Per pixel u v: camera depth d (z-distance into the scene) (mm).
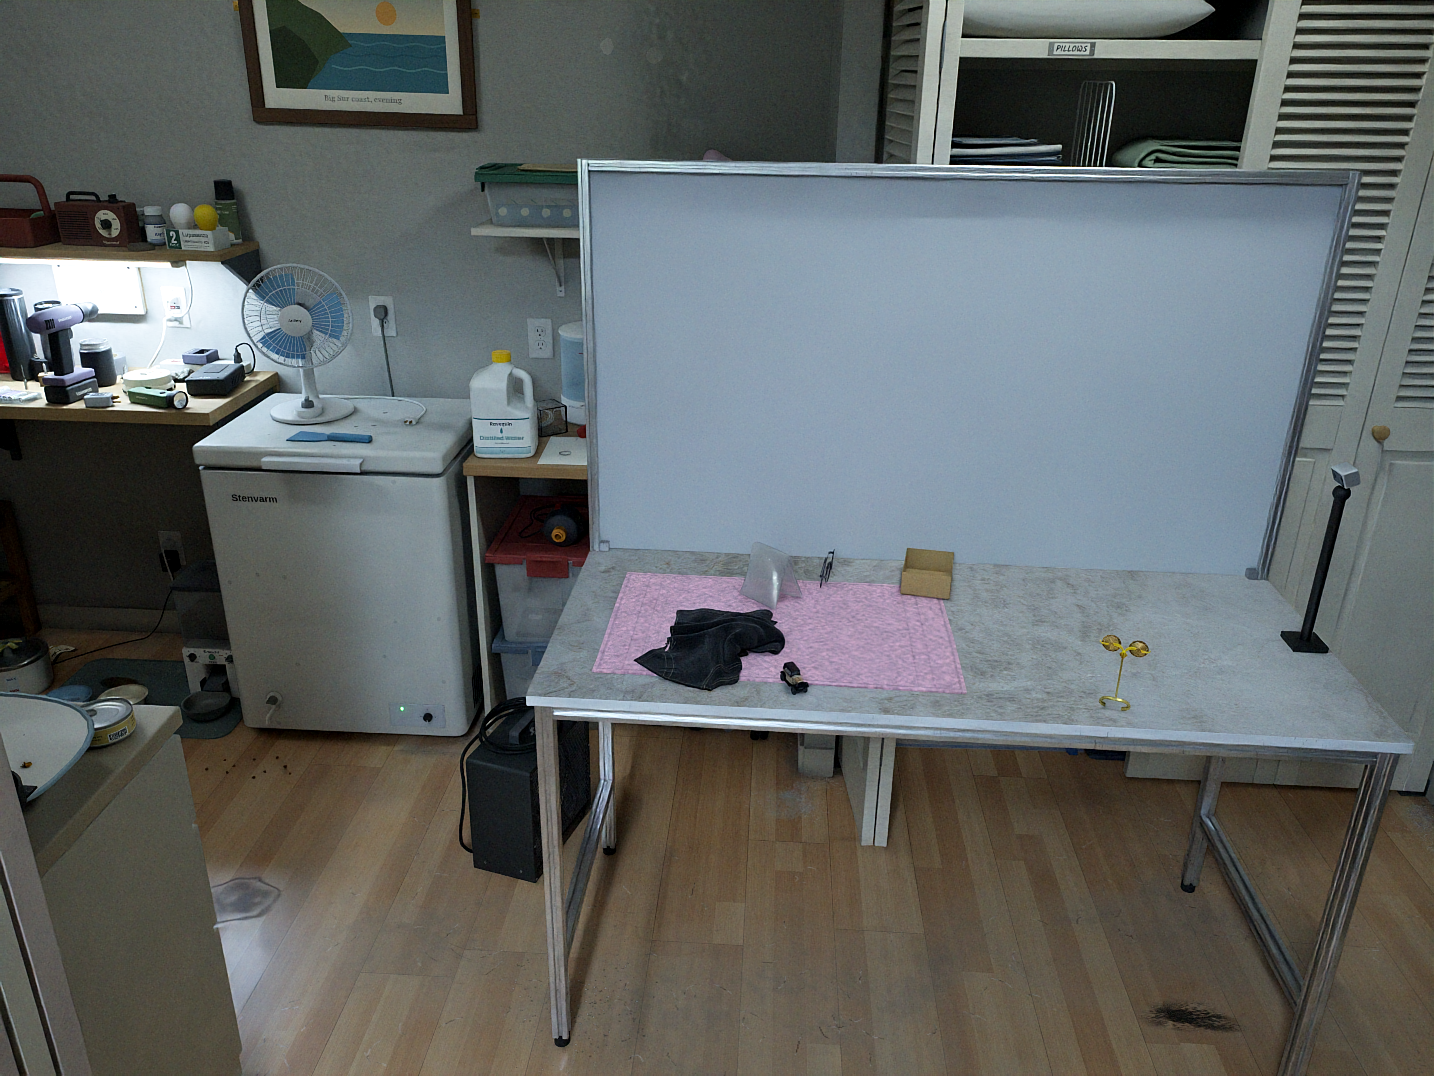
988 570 2278
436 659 2912
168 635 3595
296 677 2961
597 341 2188
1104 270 2060
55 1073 1292
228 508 2780
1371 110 2273
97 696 3244
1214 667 1921
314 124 2975
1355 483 1858
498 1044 2121
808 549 2325
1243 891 2226
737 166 2022
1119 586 2216
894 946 2368
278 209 3069
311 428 2852
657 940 2375
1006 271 2075
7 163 3068
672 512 2317
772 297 2127
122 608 3583
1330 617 2704
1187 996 2254
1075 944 2381
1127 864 2622
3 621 3629
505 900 2482
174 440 3356
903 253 2077
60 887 1447
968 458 2221
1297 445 2138
